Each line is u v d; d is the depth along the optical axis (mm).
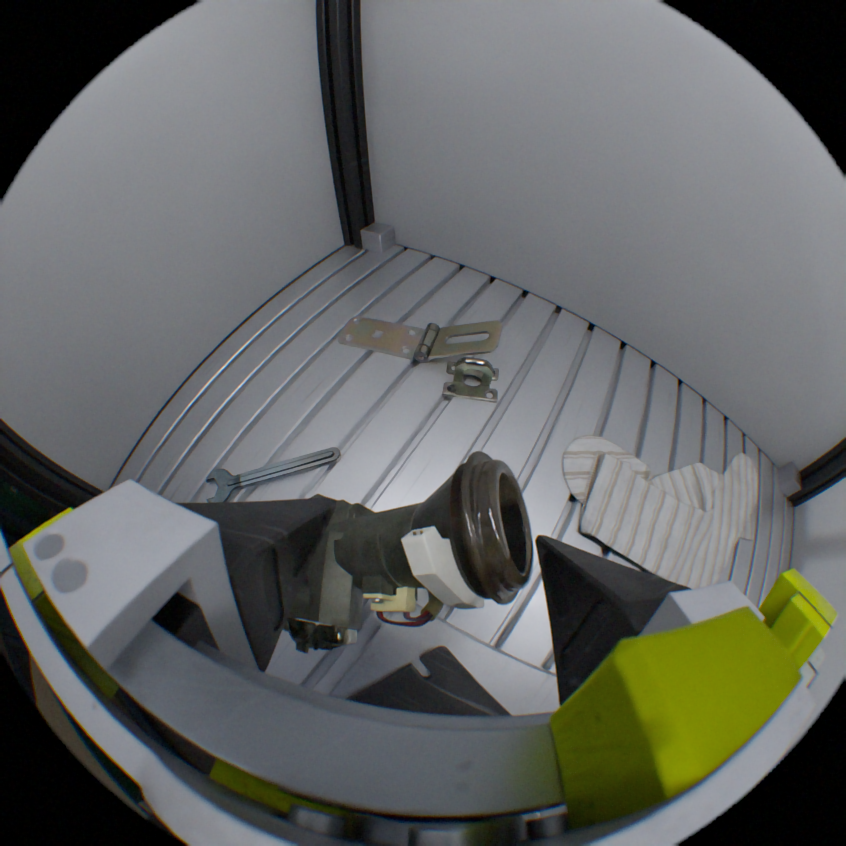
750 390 236
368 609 215
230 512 56
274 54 97
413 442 284
